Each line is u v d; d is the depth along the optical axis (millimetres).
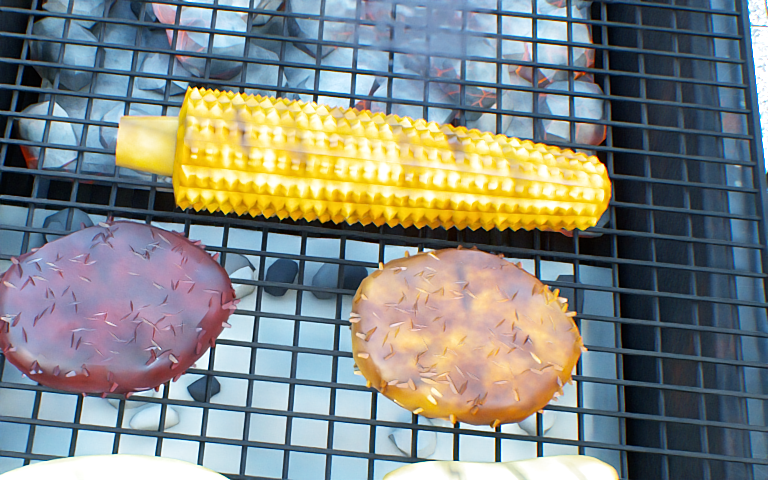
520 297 514
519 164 525
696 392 528
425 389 497
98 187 690
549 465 480
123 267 510
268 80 690
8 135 567
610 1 617
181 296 506
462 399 495
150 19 711
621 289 546
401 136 521
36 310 500
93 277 507
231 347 635
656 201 647
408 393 499
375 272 520
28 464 500
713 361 534
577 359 508
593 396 639
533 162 529
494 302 512
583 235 676
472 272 518
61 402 619
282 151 514
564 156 532
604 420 635
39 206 840
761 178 574
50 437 613
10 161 732
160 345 497
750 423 533
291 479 605
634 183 687
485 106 676
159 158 523
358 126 519
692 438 562
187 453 611
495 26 714
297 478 605
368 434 618
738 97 607
